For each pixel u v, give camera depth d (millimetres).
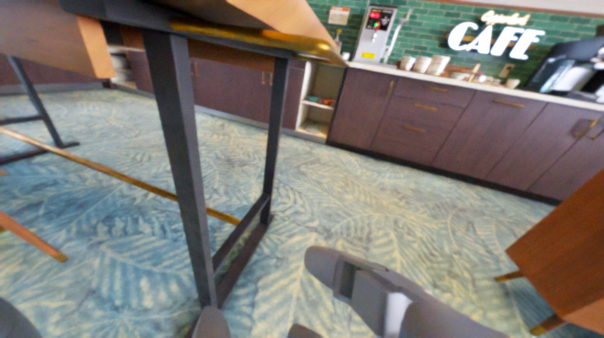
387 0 1865
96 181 1105
